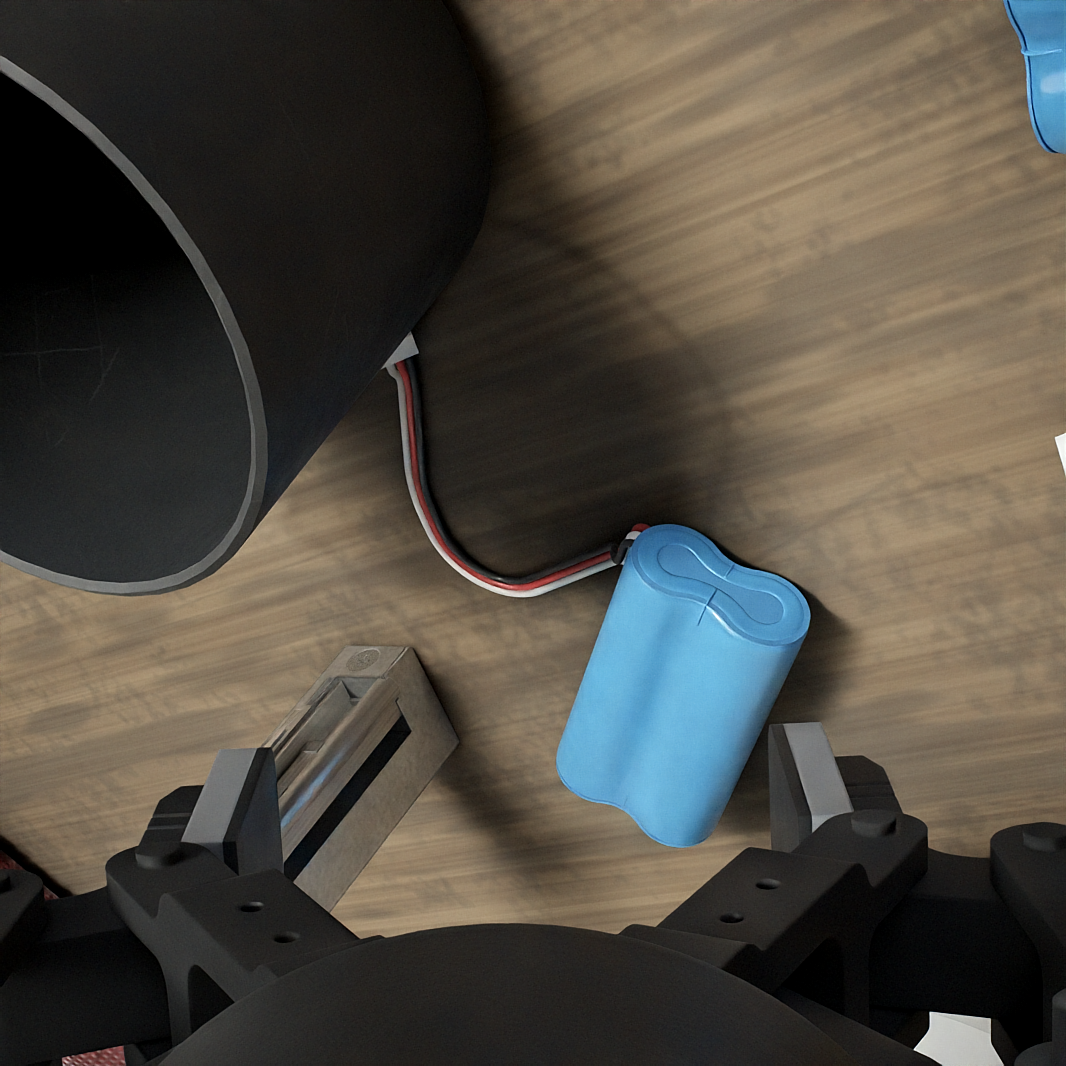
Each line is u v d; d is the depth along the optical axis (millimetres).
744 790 481
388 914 580
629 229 402
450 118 386
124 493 414
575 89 389
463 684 506
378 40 372
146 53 339
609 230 405
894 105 360
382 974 168
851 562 425
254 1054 163
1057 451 386
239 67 348
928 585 419
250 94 348
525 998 161
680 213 394
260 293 342
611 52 381
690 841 472
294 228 349
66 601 564
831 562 428
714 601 428
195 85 341
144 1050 255
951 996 252
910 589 422
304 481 490
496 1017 158
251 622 531
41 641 581
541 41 386
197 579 381
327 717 502
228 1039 168
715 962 207
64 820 632
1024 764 435
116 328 441
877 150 367
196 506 404
